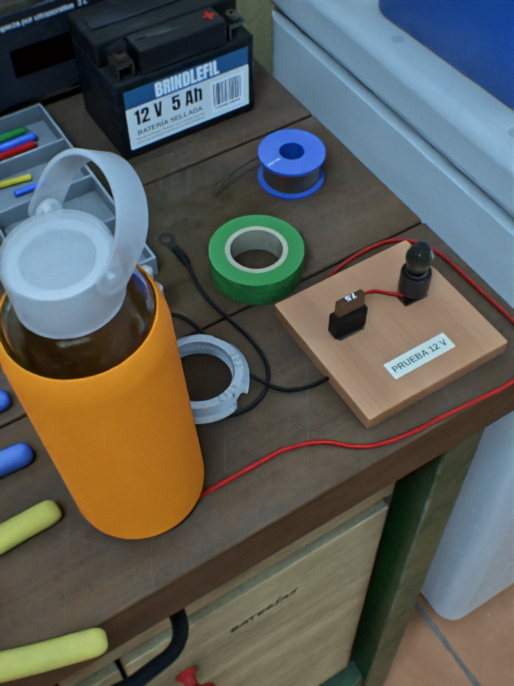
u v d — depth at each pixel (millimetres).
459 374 518
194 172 631
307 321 534
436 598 1277
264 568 673
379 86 828
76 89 690
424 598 1362
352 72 860
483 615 1345
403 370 511
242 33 622
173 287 567
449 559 1174
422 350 520
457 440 539
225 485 481
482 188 762
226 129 660
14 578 449
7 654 412
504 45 715
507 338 540
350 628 966
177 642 577
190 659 731
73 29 606
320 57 903
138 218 302
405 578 841
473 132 741
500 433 914
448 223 828
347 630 965
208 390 518
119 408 346
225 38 609
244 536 463
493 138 730
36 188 617
